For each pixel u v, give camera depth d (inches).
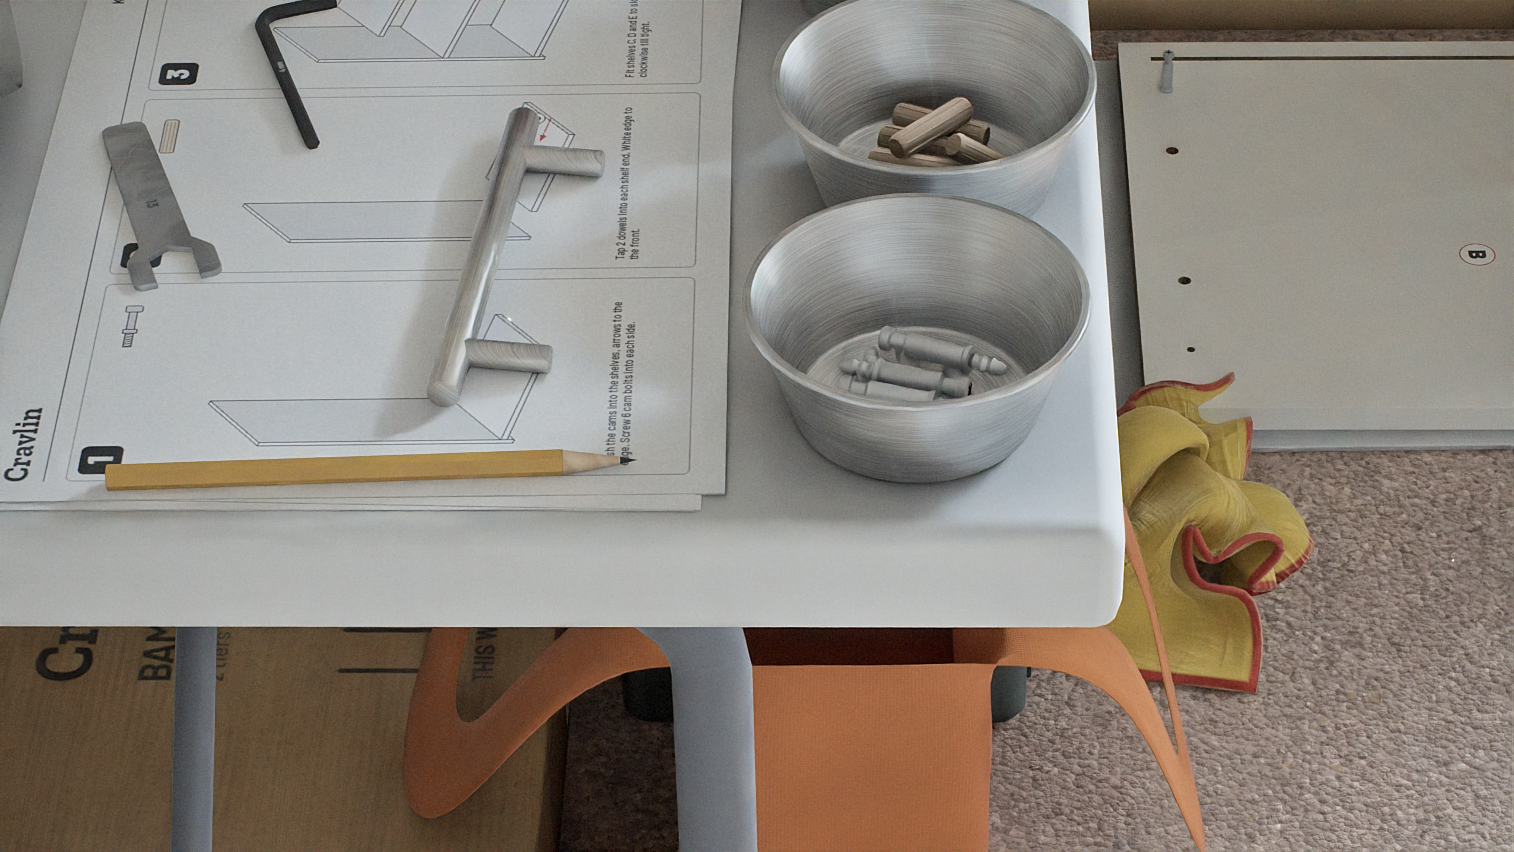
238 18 51.78
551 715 71.05
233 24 51.68
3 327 47.00
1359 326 91.16
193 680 53.66
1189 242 93.67
